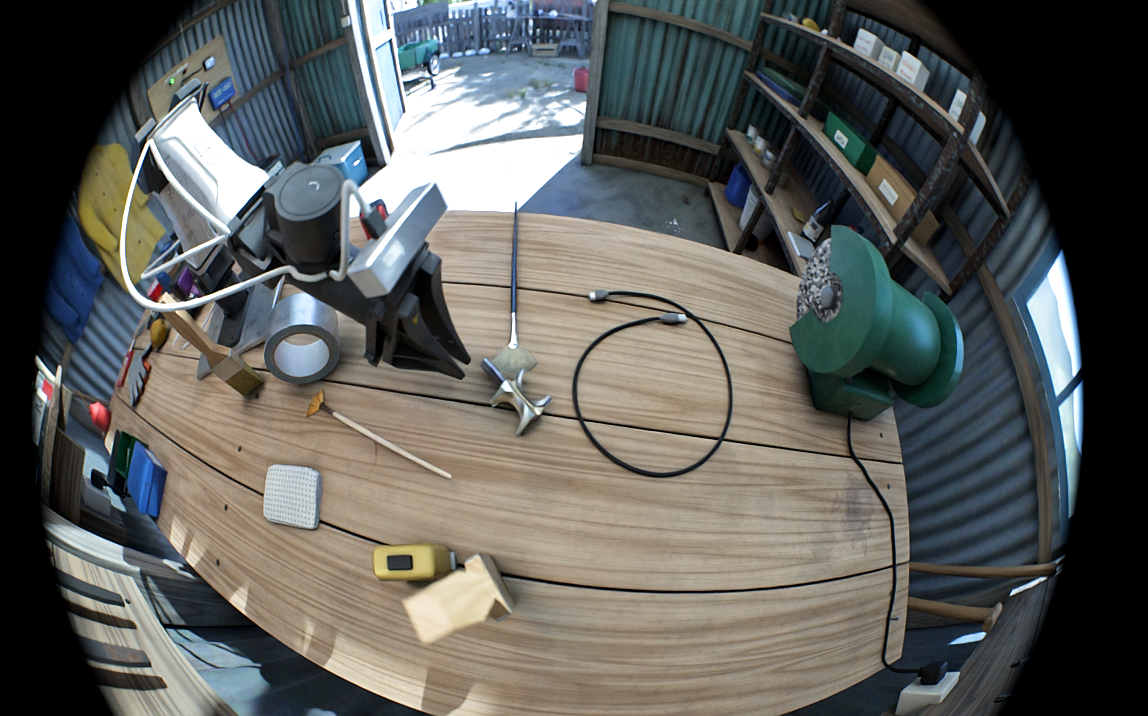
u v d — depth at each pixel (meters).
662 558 0.315
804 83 1.068
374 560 0.245
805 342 0.339
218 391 0.361
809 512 0.333
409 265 0.243
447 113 2.518
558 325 0.417
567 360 0.398
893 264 0.799
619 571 0.310
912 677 0.244
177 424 0.330
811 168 1.367
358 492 0.326
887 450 0.369
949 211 0.414
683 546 0.320
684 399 0.385
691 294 0.450
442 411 0.367
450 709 0.246
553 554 0.315
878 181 0.554
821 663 0.255
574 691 0.262
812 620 0.280
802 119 0.778
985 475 0.359
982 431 0.395
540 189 1.900
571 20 3.019
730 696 0.253
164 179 0.111
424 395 0.377
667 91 1.504
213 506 0.293
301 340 0.400
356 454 0.342
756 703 0.245
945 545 0.494
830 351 0.289
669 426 0.371
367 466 0.338
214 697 0.096
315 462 0.334
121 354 0.574
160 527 0.253
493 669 0.267
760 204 1.251
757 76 1.061
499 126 2.332
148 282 0.708
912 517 0.708
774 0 0.644
